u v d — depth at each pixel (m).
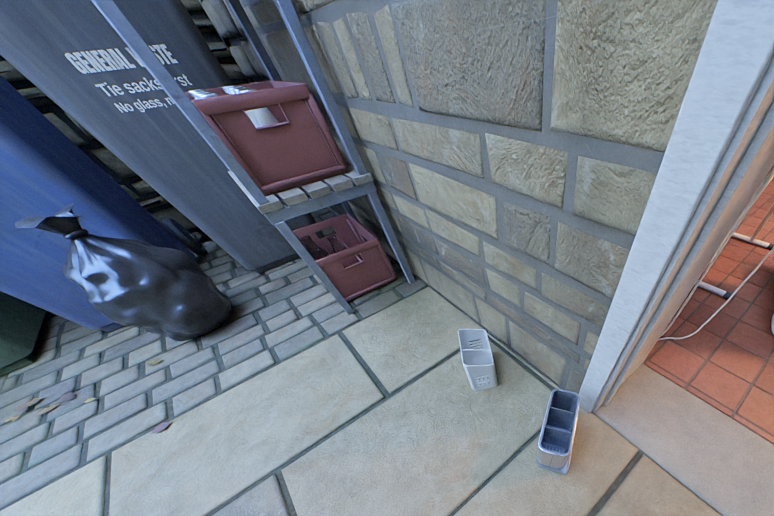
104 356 0.991
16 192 0.749
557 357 0.699
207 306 0.960
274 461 0.702
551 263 0.498
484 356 0.790
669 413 0.732
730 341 0.885
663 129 0.256
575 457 0.671
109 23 0.692
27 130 0.769
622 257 0.377
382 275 1.131
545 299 0.583
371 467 0.681
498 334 0.905
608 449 0.679
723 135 0.222
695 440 0.682
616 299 0.421
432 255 0.912
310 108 0.696
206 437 0.754
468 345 0.849
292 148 0.718
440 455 0.692
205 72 0.842
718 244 0.473
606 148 0.307
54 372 0.942
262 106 0.639
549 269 0.512
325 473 0.677
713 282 1.083
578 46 0.264
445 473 0.663
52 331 1.090
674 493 0.609
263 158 0.692
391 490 0.644
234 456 0.715
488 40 0.325
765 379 0.785
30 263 0.838
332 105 0.678
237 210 1.090
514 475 0.651
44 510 0.646
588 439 0.698
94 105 0.748
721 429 0.697
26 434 0.785
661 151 0.270
